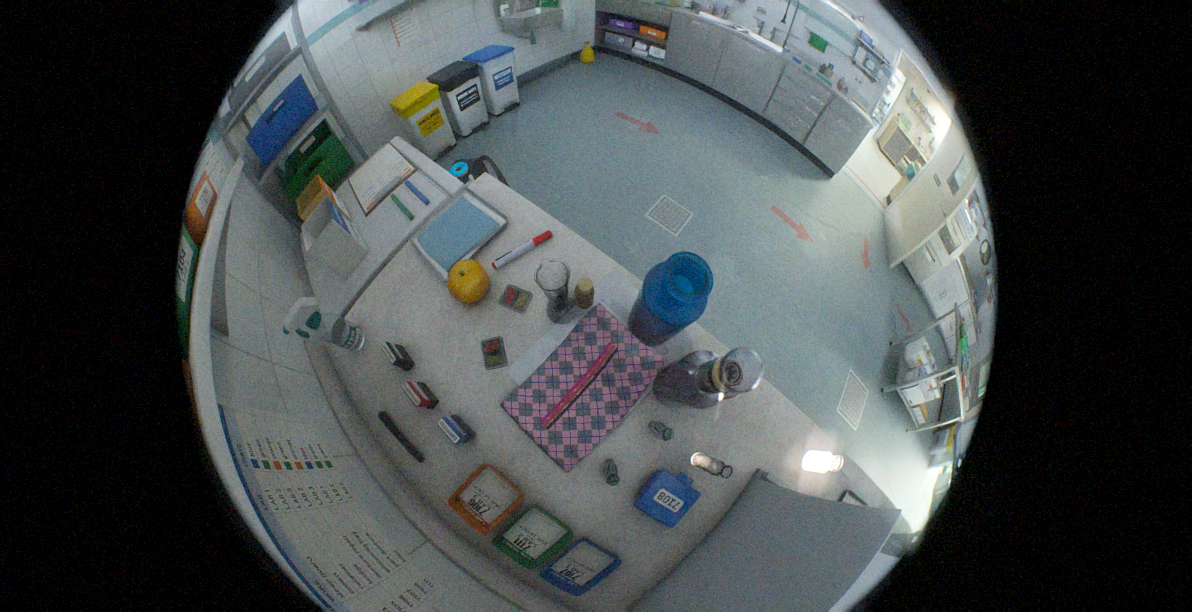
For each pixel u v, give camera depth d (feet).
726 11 5.137
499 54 5.101
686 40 6.191
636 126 6.627
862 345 4.412
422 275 1.738
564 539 1.125
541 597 0.928
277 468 0.400
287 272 1.533
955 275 2.707
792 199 5.901
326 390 1.181
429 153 5.817
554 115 6.795
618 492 1.274
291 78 1.707
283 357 0.959
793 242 5.377
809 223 5.632
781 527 0.720
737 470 1.289
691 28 5.667
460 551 0.973
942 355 3.885
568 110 6.892
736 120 7.115
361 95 3.832
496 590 0.810
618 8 6.310
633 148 6.261
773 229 5.483
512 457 1.342
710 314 4.736
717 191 5.816
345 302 1.826
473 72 5.012
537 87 7.496
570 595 0.974
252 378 0.565
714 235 5.353
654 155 6.185
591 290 1.509
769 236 5.404
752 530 0.869
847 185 6.486
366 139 4.823
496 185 2.021
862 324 4.609
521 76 7.439
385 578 0.434
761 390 1.468
